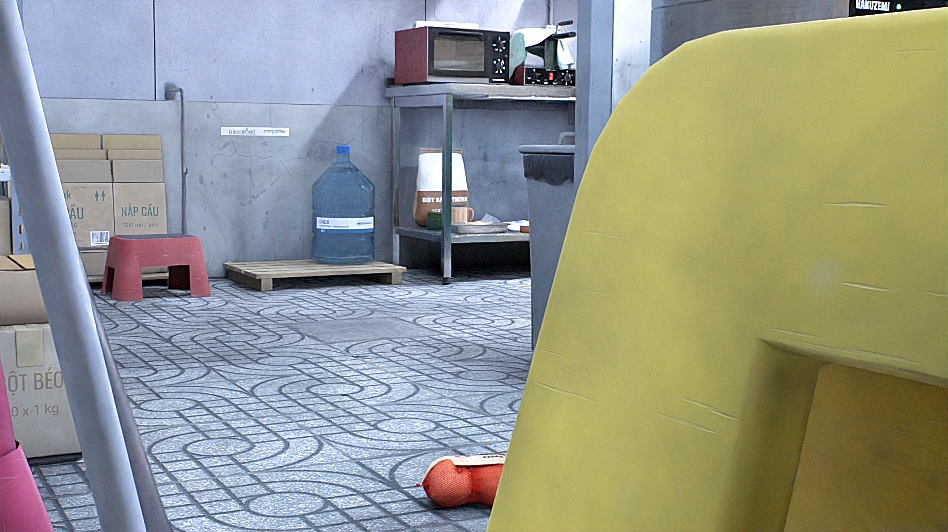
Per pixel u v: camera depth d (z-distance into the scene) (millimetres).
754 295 138
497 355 3283
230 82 4954
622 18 2694
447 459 1917
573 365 165
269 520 1848
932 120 122
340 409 2608
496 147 5582
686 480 142
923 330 118
